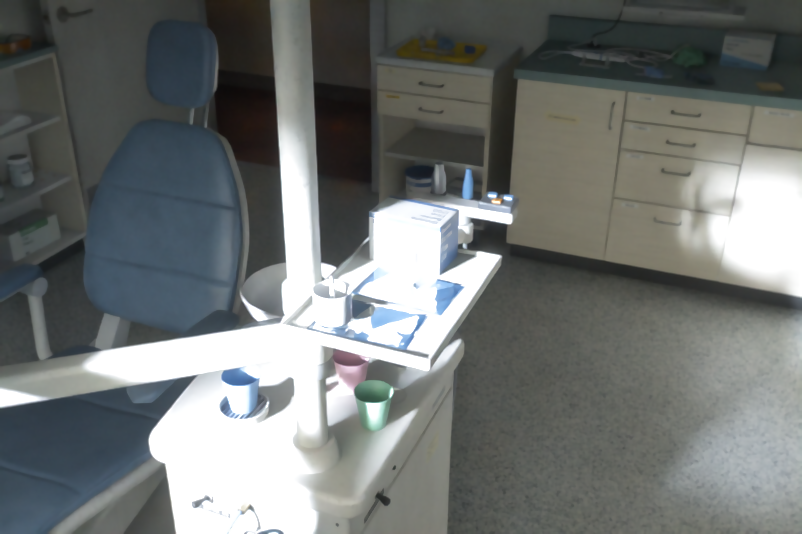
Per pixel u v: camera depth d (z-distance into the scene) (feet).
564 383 9.645
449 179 13.556
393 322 4.022
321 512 4.679
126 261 7.329
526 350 10.226
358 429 5.095
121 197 7.276
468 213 6.859
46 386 4.115
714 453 8.619
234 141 16.551
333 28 18.245
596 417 9.111
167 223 7.143
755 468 8.430
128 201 7.261
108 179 7.312
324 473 4.758
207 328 6.298
